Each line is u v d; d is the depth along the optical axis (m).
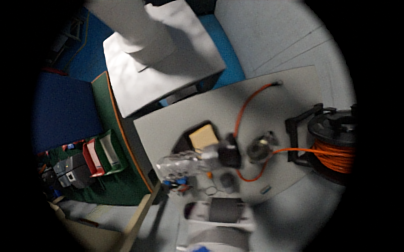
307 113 0.222
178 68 0.244
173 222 0.355
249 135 0.264
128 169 0.425
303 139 0.260
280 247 0.123
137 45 0.167
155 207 0.475
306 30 0.214
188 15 0.218
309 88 0.234
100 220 0.371
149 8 0.151
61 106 0.205
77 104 0.281
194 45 0.233
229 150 0.106
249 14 0.478
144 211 0.341
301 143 0.263
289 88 0.240
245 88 0.248
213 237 0.067
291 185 0.287
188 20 0.221
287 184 0.286
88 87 0.352
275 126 0.258
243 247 0.053
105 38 0.950
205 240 0.066
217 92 0.252
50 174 0.232
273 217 0.225
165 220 0.373
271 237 0.166
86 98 0.334
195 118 0.263
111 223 0.357
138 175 0.427
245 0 0.411
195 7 0.739
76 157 0.364
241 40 0.756
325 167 0.132
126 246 0.172
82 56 0.986
